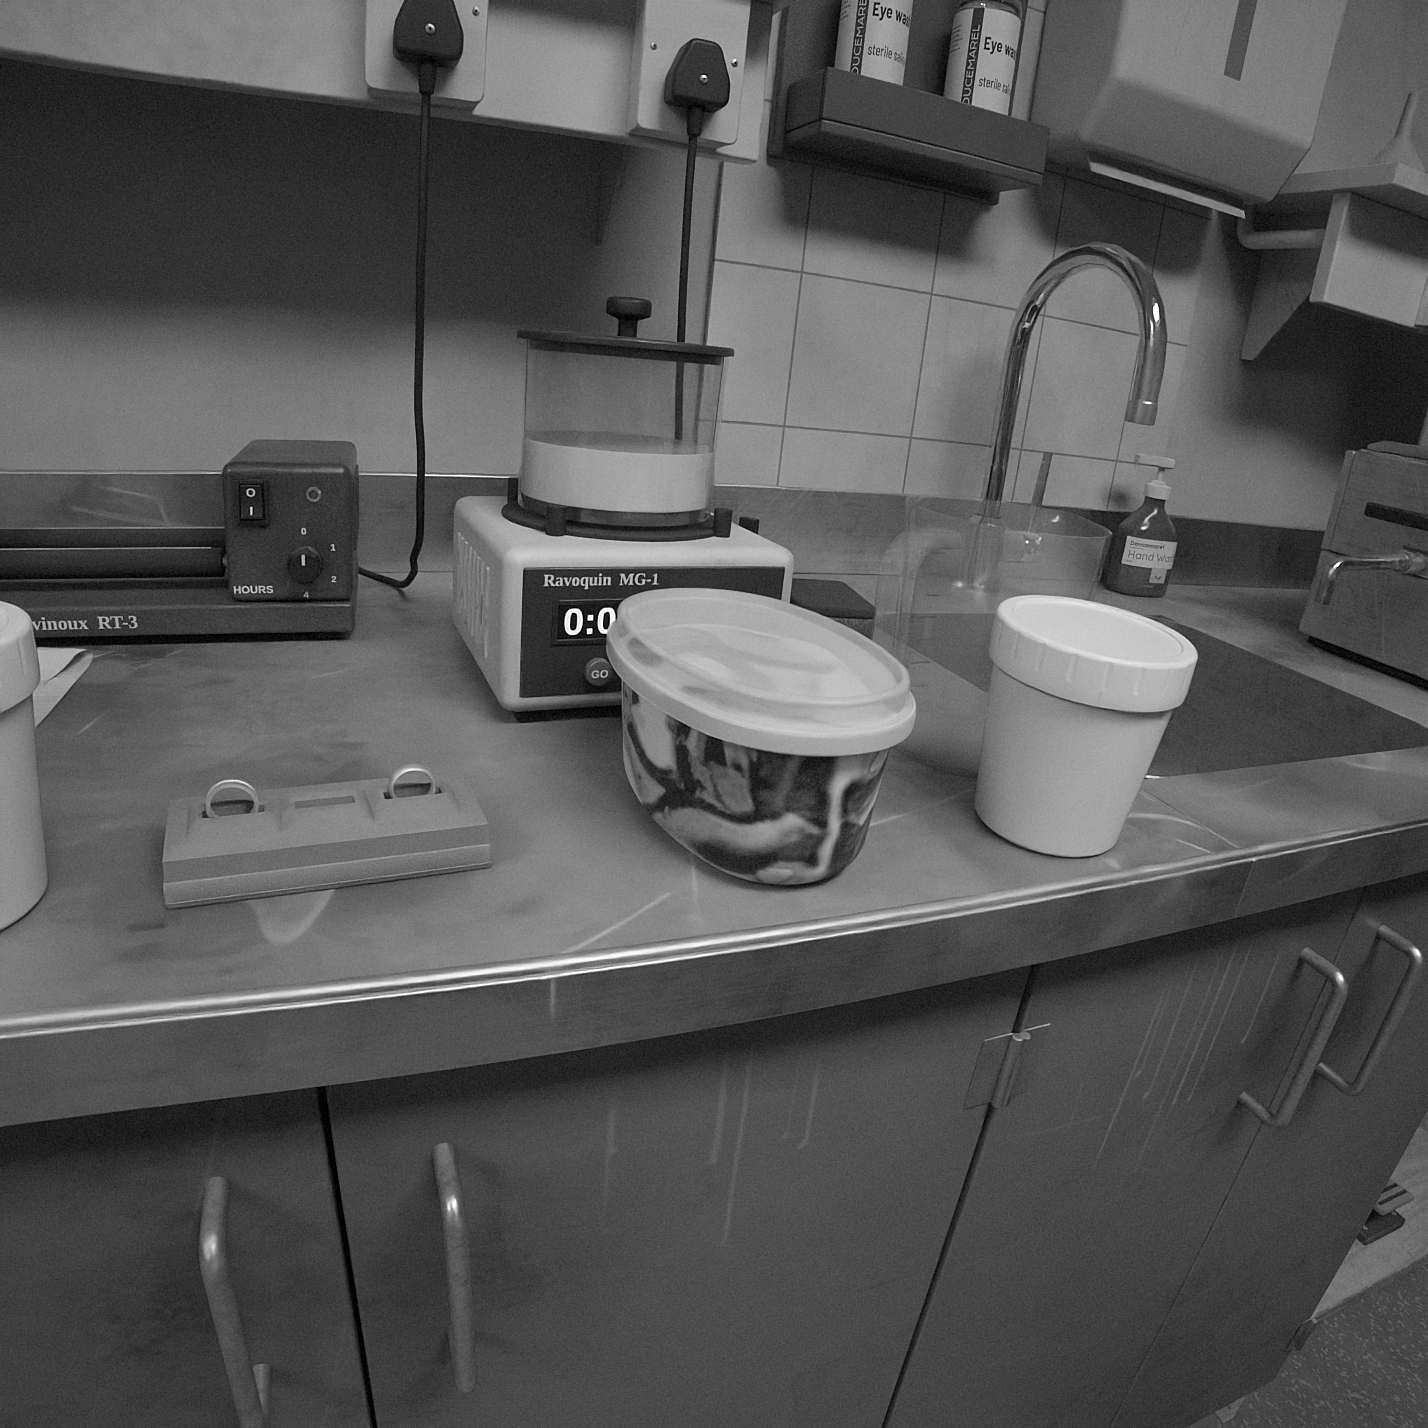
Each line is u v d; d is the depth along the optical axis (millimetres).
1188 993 557
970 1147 530
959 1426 693
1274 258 1065
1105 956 507
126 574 606
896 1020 460
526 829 435
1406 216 935
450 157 743
